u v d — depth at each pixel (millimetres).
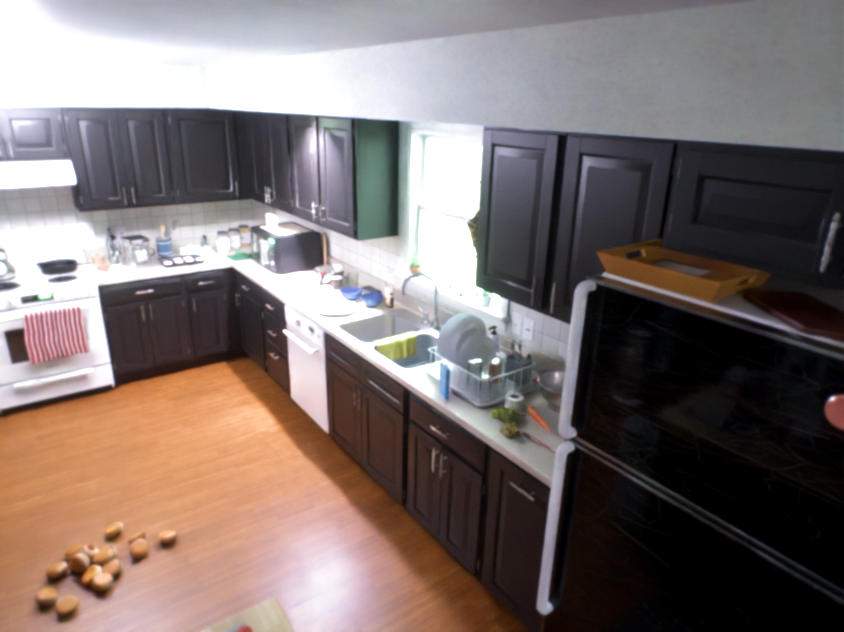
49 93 3972
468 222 2779
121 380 4657
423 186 3619
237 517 3208
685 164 1515
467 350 2745
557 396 2490
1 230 4329
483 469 2479
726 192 1446
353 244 4332
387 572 2858
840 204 1248
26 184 3963
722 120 1399
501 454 2362
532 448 2294
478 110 2088
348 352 3330
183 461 3690
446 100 2222
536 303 2435
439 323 3468
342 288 3969
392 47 2445
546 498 2169
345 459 3754
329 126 3635
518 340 3041
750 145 1395
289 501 3347
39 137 4040
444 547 2847
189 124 4585
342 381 3483
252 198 5056
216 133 4724
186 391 4571
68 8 1654
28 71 3870
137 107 4354
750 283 1506
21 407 4247
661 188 1877
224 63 4105
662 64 1496
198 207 5121
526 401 2658
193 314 4750
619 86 1609
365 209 3608
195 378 4786
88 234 4677
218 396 4507
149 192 4561
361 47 2640
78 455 3723
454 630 2550
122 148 4358
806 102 1248
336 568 2875
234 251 5140
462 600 2707
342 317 3634
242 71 3879
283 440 3946
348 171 3540
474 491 2547
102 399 4418
